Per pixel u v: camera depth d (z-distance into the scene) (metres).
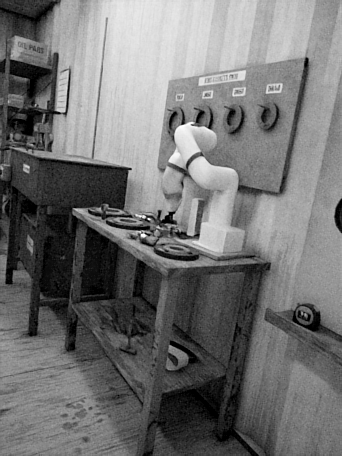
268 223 1.299
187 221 1.736
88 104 2.930
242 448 1.368
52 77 3.568
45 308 2.249
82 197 1.881
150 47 2.038
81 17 3.057
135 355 1.408
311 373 1.142
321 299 1.093
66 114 3.404
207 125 1.540
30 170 1.885
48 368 1.668
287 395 1.217
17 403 1.423
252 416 1.387
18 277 2.669
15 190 2.411
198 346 1.548
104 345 1.446
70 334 1.814
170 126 1.796
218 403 1.537
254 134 1.333
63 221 2.339
